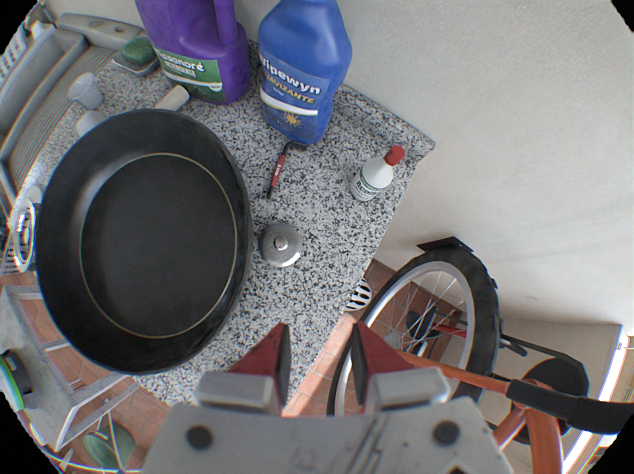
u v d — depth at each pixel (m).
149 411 0.928
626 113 0.119
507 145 0.291
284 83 0.267
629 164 0.155
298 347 0.326
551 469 0.100
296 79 0.248
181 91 0.335
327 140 0.393
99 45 0.448
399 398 0.057
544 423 0.163
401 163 0.409
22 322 0.250
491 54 0.199
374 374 0.070
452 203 0.494
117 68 0.353
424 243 0.747
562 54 0.140
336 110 0.407
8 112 0.367
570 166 0.238
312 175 0.377
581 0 0.072
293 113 0.313
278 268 0.343
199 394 0.056
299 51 0.212
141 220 0.313
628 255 0.239
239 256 0.321
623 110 0.121
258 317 0.325
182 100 0.344
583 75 0.138
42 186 0.284
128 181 0.318
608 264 0.299
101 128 0.251
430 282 1.095
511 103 0.234
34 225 0.202
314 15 0.177
